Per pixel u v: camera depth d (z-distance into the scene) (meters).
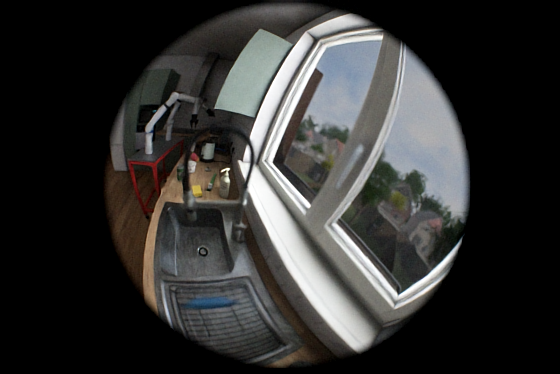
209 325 0.101
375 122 0.230
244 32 0.429
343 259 0.288
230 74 0.421
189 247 0.449
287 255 0.335
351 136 0.320
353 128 0.311
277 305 0.287
